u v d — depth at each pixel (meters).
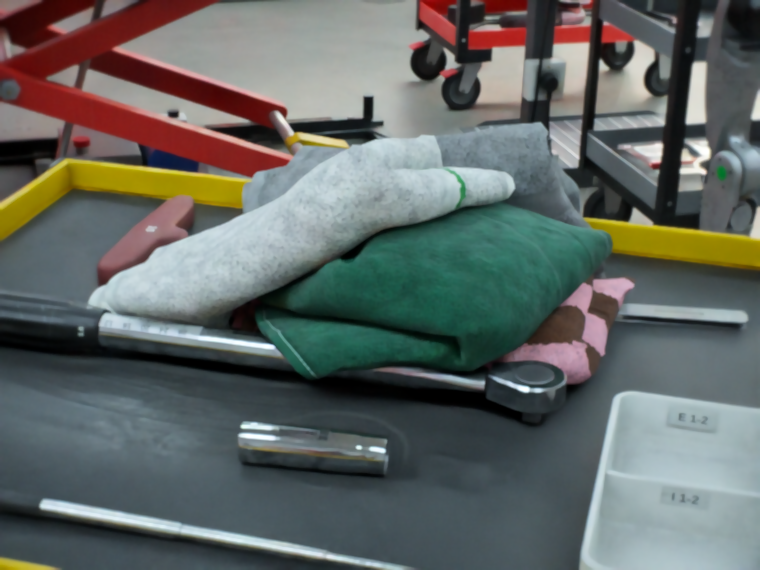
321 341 0.686
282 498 0.624
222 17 5.063
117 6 5.183
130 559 0.579
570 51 4.733
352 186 0.669
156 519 0.592
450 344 0.679
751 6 2.405
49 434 0.671
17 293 0.752
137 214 0.939
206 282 0.706
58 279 0.838
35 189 0.935
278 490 0.630
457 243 0.693
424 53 4.310
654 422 0.665
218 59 4.528
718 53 2.497
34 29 3.364
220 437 0.672
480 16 4.221
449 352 0.679
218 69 4.417
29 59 2.974
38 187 0.939
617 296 0.793
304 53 4.623
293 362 0.682
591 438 0.680
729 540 0.596
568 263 0.717
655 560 0.582
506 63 4.568
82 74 3.075
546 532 0.605
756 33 2.423
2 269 0.850
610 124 3.836
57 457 0.652
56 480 0.633
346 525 0.606
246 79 4.319
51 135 3.611
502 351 0.679
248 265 0.694
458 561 0.583
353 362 0.678
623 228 0.893
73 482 0.632
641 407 0.664
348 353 0.679
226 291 0.703
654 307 0.810
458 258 0.683
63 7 3.362
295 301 0.702
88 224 0.921
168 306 0.719
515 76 4.425
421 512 0.617
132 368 0.735
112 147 3.276
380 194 0.671
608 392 0.723
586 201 3.145
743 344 0.779
